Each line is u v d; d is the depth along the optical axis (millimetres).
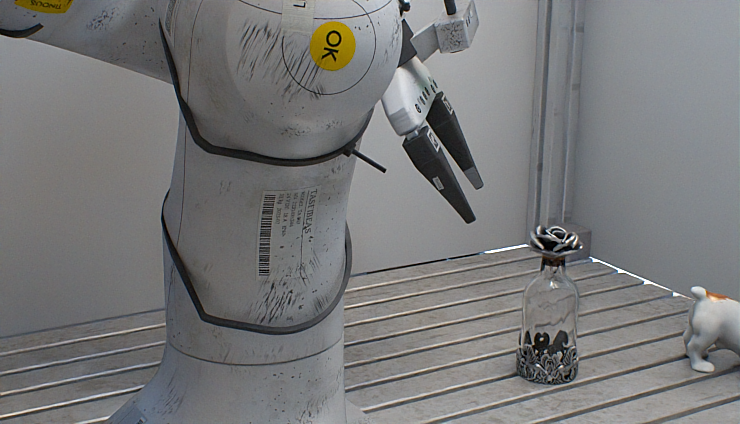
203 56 555
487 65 1300
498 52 1304
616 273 1295
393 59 561
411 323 1134
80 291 1113
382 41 548
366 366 1029
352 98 550
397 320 1142
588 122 1325
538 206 1373
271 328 631
